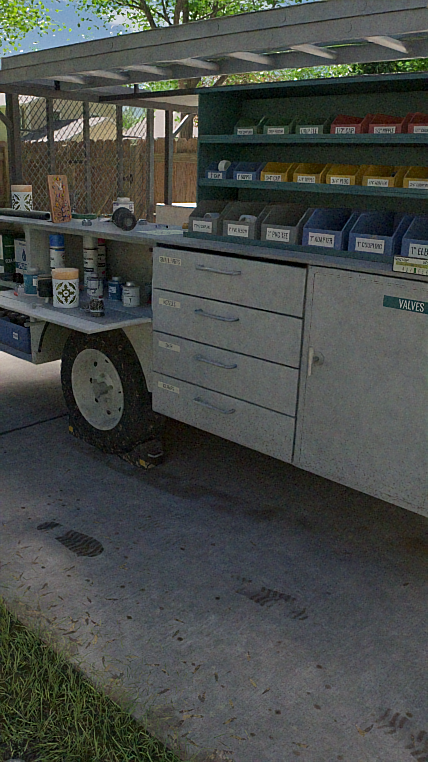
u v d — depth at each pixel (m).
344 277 1.765
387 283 1.681
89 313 2.387
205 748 1.409
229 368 2.090
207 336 2.174
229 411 2.141
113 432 2.754
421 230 1.845
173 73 3.013
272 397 2.036
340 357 1.832
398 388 1.726
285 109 2.266
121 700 1.468
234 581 2.005
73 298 2.466
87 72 3.027
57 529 2.261
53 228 2.673
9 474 2.649
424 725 1.482
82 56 2.800
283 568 2.079
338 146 2.157
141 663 1.656
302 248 1.989
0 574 1.998
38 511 2.374
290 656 1.696
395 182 1.847
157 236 2.318
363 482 1.868
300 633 1.783
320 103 2.168
